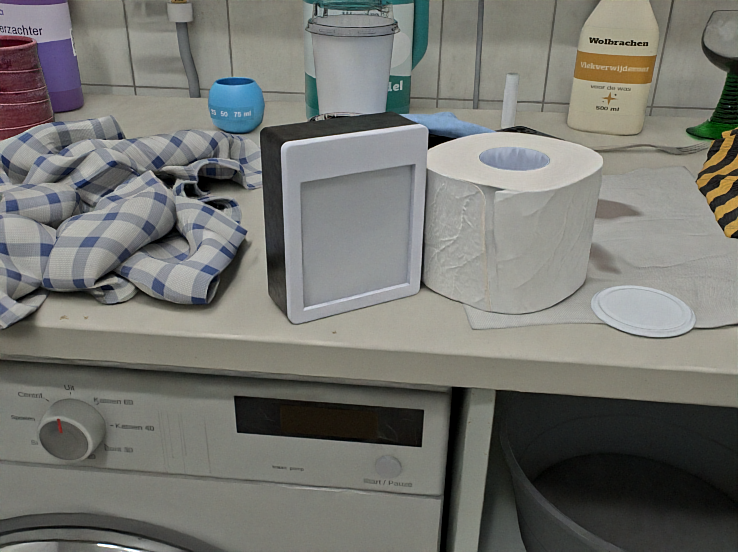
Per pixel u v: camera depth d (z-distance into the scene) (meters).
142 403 0.565
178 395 0.558
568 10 0.976
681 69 0.996
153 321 0.483
